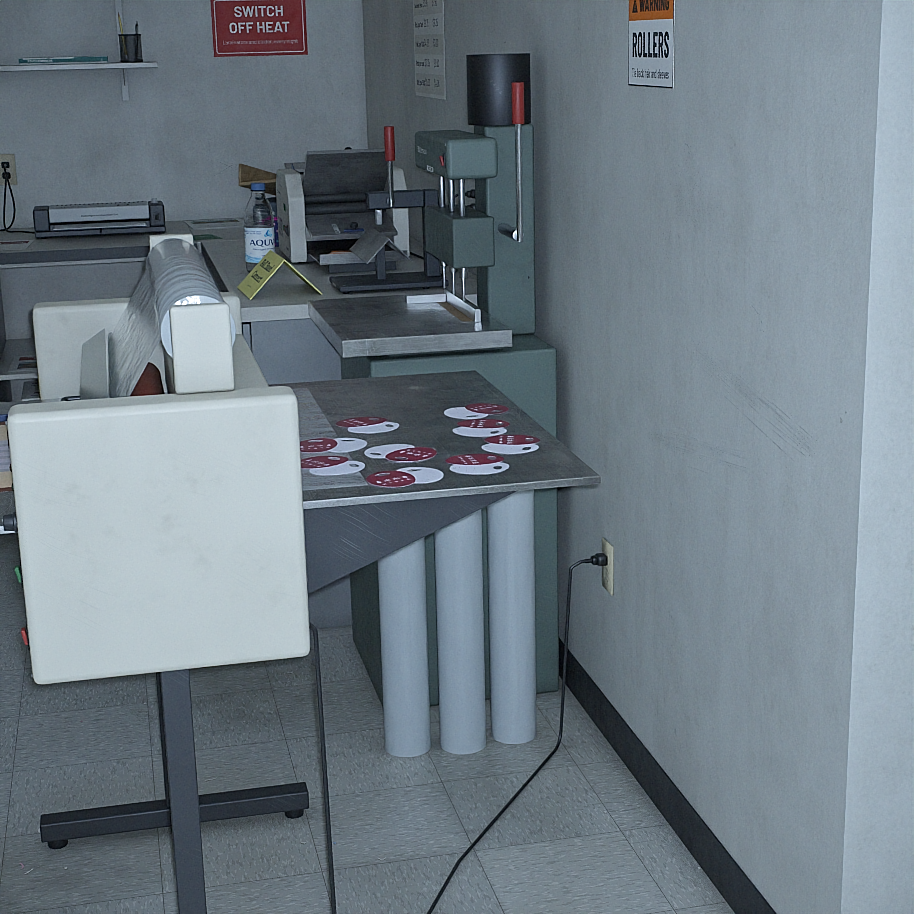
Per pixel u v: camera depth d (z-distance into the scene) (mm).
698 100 2709
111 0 5782
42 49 5771
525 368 3589
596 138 3284
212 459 2082
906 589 2285
